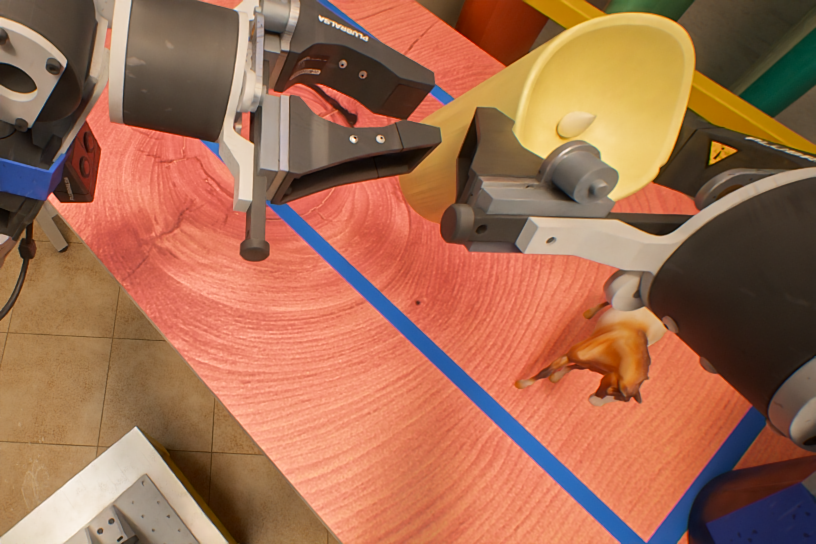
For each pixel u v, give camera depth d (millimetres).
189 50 186
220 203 639
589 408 549
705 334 130
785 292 112
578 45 197
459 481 519
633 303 158
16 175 235
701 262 130
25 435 1315
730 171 133
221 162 663
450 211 150
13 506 1251
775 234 118
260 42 196
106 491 825
